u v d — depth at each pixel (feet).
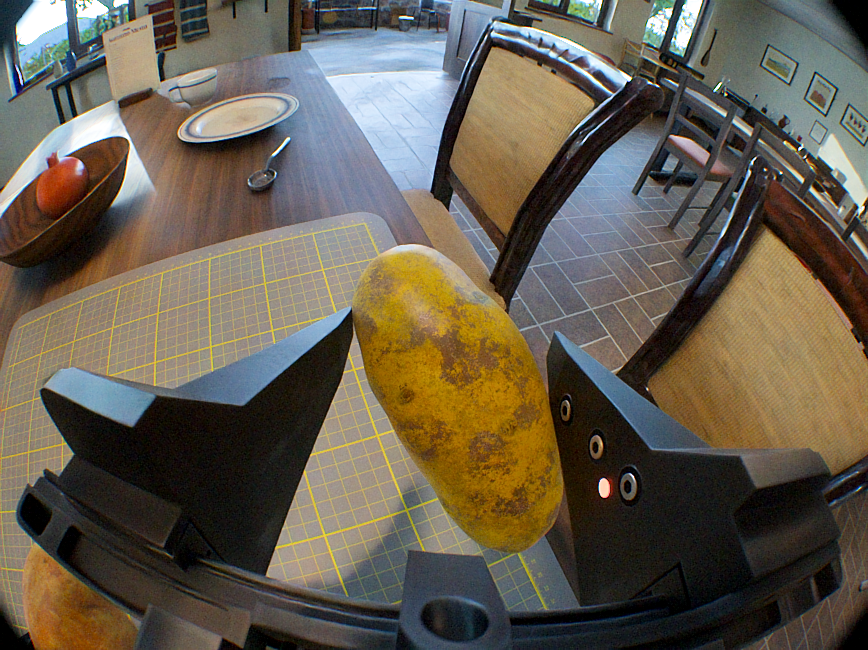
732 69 11.647
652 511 0.179
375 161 1.405
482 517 0.307
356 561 0.591
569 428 0.301
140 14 4.606
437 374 0.307
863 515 2.732
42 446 0.541
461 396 0.305
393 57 11.261
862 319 0.715
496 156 2.129
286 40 7.393
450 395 0.304
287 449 0.257
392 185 1.307
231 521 0.187
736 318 1.211
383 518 0.648
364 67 10.058
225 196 1.185
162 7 4.694
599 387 0.259
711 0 8.752
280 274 0.972
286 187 1.242
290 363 0.245
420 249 0.351
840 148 7.746
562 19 9.223
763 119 10.561
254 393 0.206
